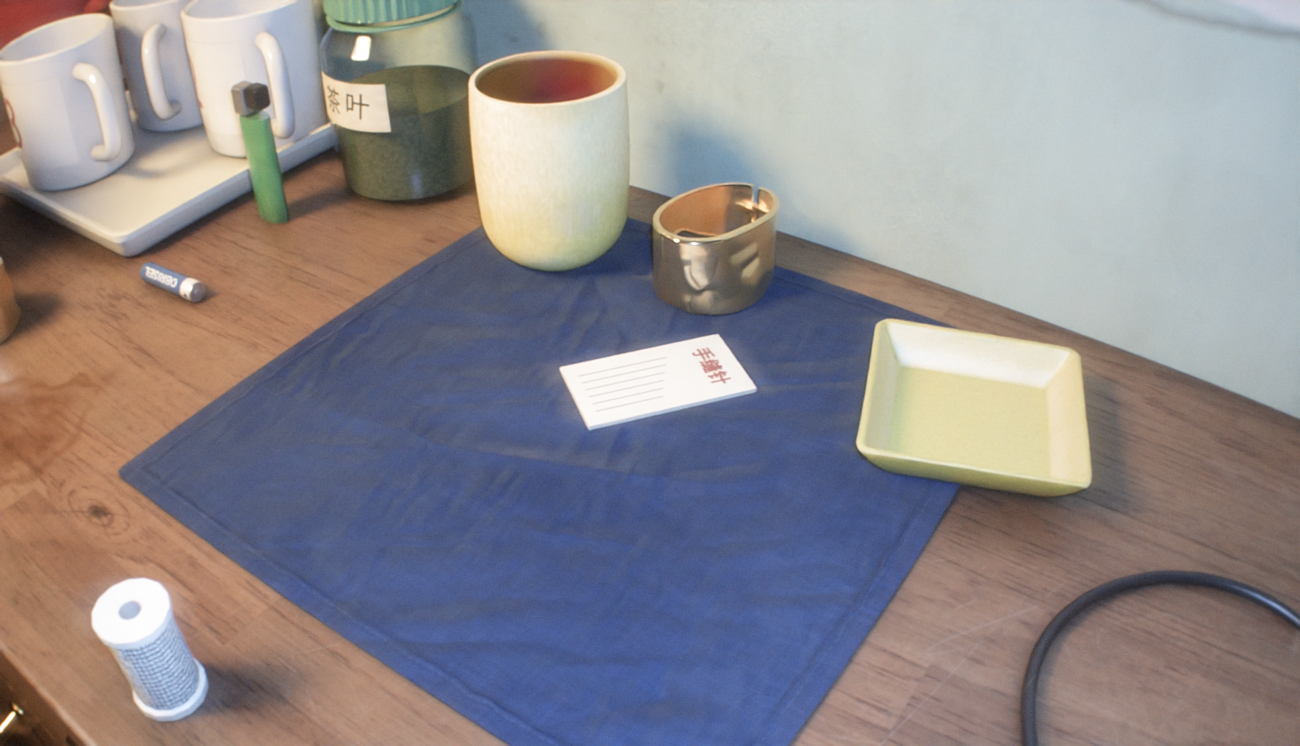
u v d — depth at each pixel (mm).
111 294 502
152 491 386
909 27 437
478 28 582
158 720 304
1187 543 358
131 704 309
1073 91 408
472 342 460
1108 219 430
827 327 466
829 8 455
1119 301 447
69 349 465
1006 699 310
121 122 600
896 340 433
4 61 560
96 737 298
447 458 401
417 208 560
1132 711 303
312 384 438
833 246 525
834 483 388
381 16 494
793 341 458
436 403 427
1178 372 440
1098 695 309
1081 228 440
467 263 512
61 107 557
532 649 330
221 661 325
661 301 483
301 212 561
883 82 460
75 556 360
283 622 339
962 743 299
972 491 384
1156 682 311
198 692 310
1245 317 411
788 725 305
